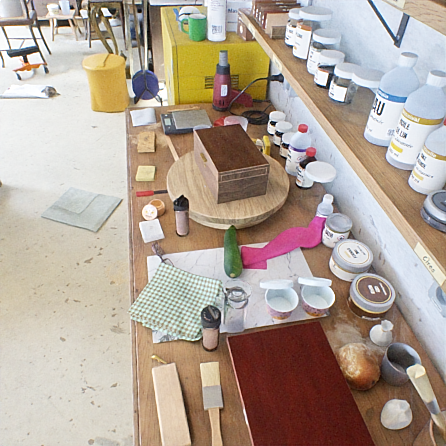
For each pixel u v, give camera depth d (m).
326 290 0.996
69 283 2.096
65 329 1.894
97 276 2.137
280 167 1.335
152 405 0.811
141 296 1.005
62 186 2.701
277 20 1.316
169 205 1.277
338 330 0.954
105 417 1.605
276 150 1.542
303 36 1.134
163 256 1.109
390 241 1.051
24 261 2.197
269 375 0.808
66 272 2.150
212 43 1.718
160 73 3.687
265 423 0.739
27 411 1.611
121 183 2.748
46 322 1.918
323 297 1.012
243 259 1.101
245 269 1.084
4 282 2.086
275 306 0.990
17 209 2.512
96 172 2.833
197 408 0.809
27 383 1.696
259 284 1.047
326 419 0.748
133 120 1.668
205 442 0.763
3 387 1.680
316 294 1.020
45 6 4.966
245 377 0.803
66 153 2.997
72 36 4.900
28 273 2.136
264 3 1.395
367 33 1.053
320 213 1.194
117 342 1.853
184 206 1.091
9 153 2.971
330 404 0.769
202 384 0.840
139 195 1.251
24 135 3.165
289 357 0.839
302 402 0.770
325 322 0.972
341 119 0.931
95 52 4.534
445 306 0.801
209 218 1.146
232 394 0.833
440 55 0.805
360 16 1.077
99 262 2.211
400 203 0.706
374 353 0.915
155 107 1.770
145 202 1.284
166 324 0.943
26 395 1.658
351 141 0.859
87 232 2.382
